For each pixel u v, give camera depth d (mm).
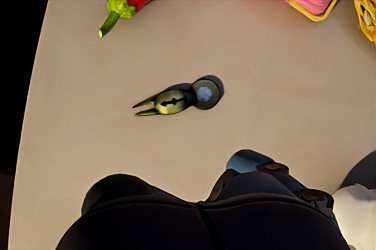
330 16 358
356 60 360
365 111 362
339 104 361
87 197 83
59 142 358
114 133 358
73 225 73
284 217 68
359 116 362
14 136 1092
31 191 359
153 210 70
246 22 357
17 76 1087
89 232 67
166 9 356
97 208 74
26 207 359
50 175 359
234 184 97
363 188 331
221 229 66
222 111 360
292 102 360
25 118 357
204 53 358
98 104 357
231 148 361
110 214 70
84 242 65
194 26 357
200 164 361
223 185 109
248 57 358
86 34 355
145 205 71
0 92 1087
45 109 357
